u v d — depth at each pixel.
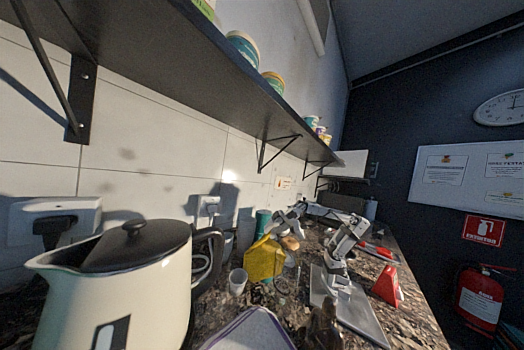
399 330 0.261
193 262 0.364
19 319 0.191
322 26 0.747
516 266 0.768
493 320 0.736
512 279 0.729
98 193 0.242
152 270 0.129
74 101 0.207
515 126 0.809
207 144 0.382
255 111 0.302
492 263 0.822
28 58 0.179
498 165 0.832
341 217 0.301
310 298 0.295
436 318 0.957
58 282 0.107
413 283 0.411
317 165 1.025
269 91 0.235
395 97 1.249
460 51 0.992
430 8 0.883
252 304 0.270
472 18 0.901
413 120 1.144
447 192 0.967
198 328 0.217
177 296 0.158
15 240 0.170
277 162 0.664
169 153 0.316
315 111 0.927
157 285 0.134
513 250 0.779
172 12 0.128
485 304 0.752
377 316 0.284
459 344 0.879
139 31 0.152
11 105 0.175
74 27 0.158
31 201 0.182
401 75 1.232
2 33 0.165
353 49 1.212
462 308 0.816
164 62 0.193
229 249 0.372
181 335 0.173
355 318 0.264
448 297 0.928
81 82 0.209
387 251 0.576
